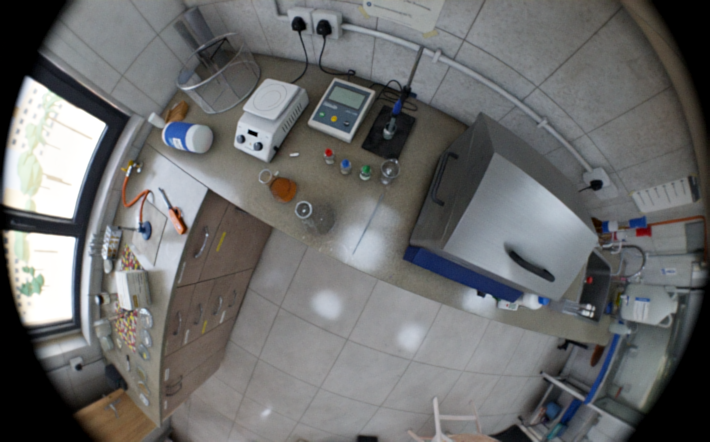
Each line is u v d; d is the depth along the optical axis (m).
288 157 0.585
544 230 0.265
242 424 1.007
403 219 0.562
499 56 0.334
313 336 1.279
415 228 0.528
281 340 1.257
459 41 0.358
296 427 1.060
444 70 0.472
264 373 1.181
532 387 1.143
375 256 0.540
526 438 0.727
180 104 0.589
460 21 0.304
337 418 1.113
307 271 1.374
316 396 1.161
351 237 0.548
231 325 1.147
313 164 0.583
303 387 1.175
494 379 1.201
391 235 0.553
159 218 0.522
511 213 0.272
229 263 0.912
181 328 0.586
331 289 1.357
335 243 0.543
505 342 1.284
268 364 1.203
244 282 1.175
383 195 0.573
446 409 1.141
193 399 1.007
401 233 0.555
